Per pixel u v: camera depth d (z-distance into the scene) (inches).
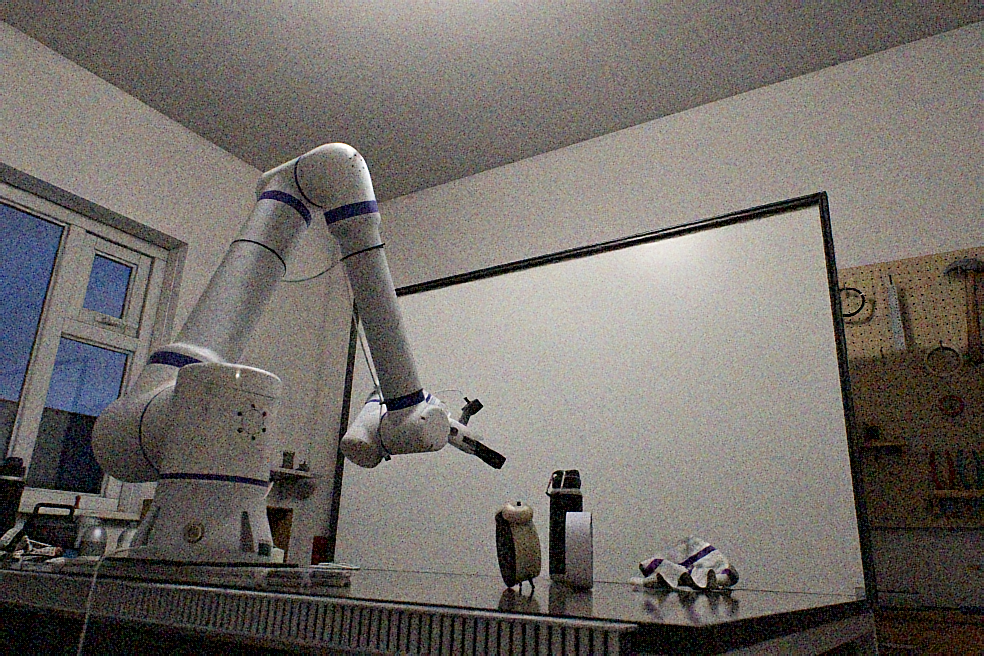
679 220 103.78
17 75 96.33
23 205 99.83
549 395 80.87
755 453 66.50
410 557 85.20
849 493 61.22
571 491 65.92
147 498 103.68
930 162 87.40
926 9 87.53
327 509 124.75
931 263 83.37
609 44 95.54
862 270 87.30
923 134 88.81
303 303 135.41
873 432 80.30
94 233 107.91
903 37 92.22
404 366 57.79
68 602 38.47
